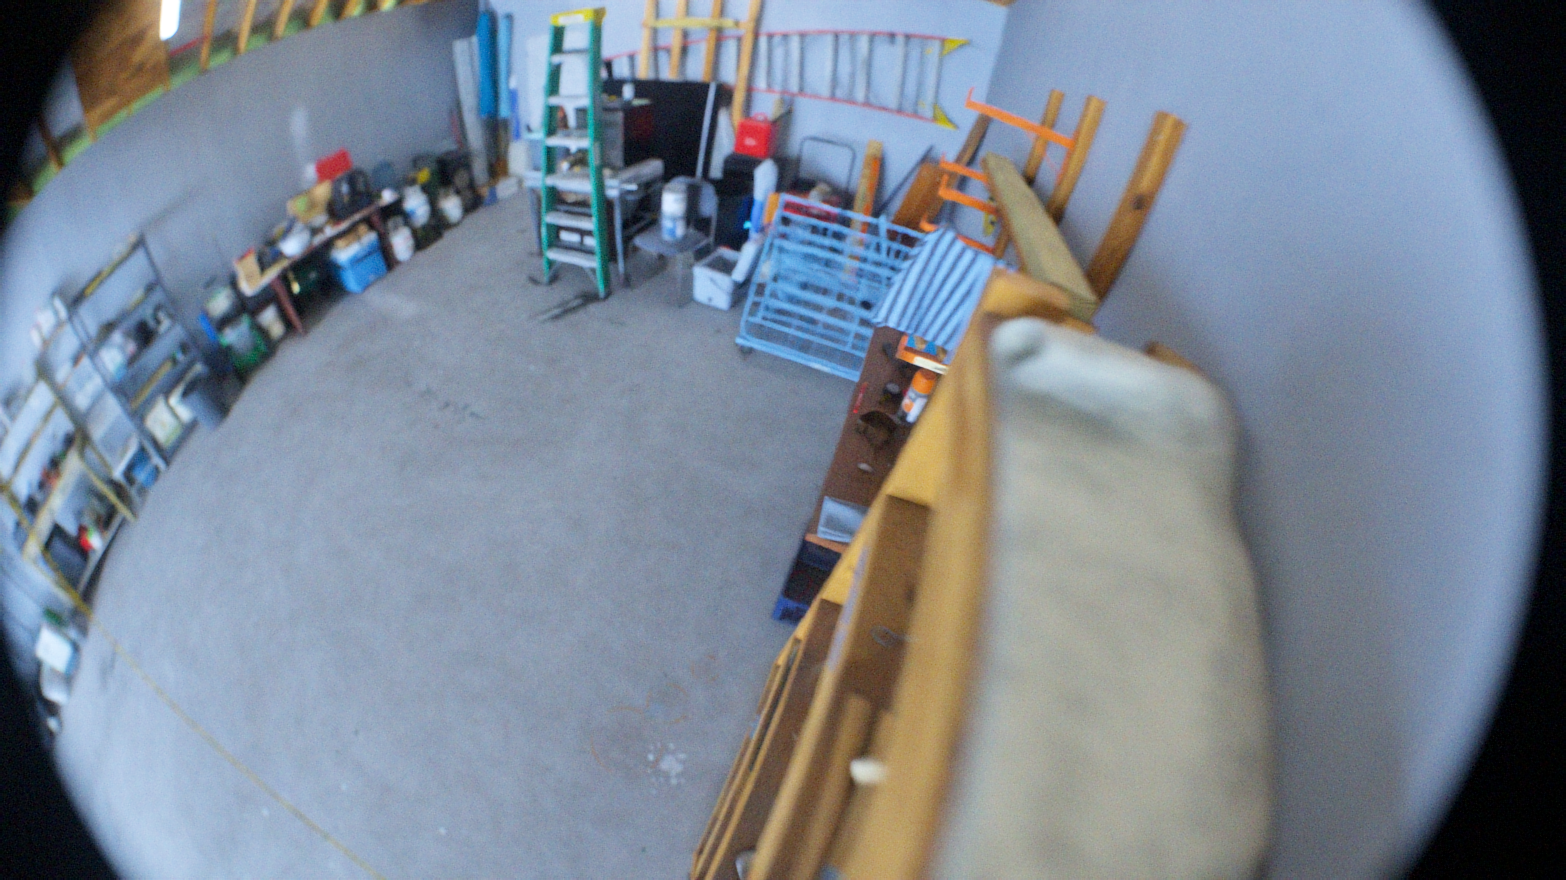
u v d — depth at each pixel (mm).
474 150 4312
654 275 3577
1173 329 438
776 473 2360
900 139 3454
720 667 1654
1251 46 192
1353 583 105
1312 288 188
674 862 1082
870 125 3459
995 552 230
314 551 1559
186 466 1512
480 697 1376
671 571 1919
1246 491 258
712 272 3116
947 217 3750
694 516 2127
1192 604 198
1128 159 596
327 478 1862
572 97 2290
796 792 384
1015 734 151
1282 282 232
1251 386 276
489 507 1982
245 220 1930
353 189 2626
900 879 130
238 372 2051
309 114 2085
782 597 1619
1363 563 100
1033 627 189
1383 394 103
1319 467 170
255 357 2246
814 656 911
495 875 881
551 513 2022
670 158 3842
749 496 2243
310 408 2164
